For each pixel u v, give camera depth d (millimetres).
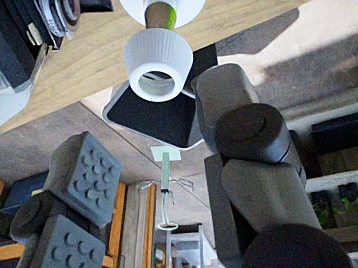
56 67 369
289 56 1467
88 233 73
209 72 71
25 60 227
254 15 309
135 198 2539
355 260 1277
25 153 2233
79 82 390
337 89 1654
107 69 372
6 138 2071
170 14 160
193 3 188
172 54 133
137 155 2245
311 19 1300
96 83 392
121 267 2265
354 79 1591
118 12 308
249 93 64
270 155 50
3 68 212
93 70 373
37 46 257
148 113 1204
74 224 70
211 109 62
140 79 152
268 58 1478
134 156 2257
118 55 353
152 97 146
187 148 1227
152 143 2109
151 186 2546
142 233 2327
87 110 1816
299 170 57
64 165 78
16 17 220
